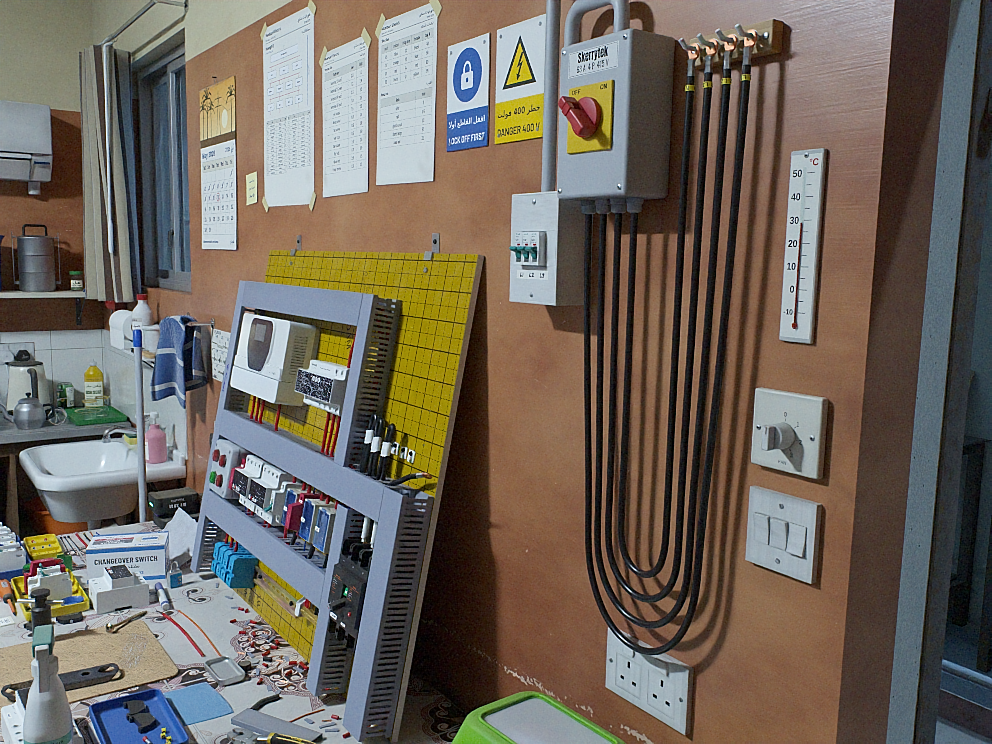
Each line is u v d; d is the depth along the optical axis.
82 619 1.848
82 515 2.754
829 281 0.893
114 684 1.568
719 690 1.046
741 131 0.926
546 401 1.286
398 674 1.398
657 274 1.088
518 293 1.224
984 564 3.720
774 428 0.916
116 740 1.390
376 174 1.668
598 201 1.100
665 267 1.077
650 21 1.072
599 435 1.137
